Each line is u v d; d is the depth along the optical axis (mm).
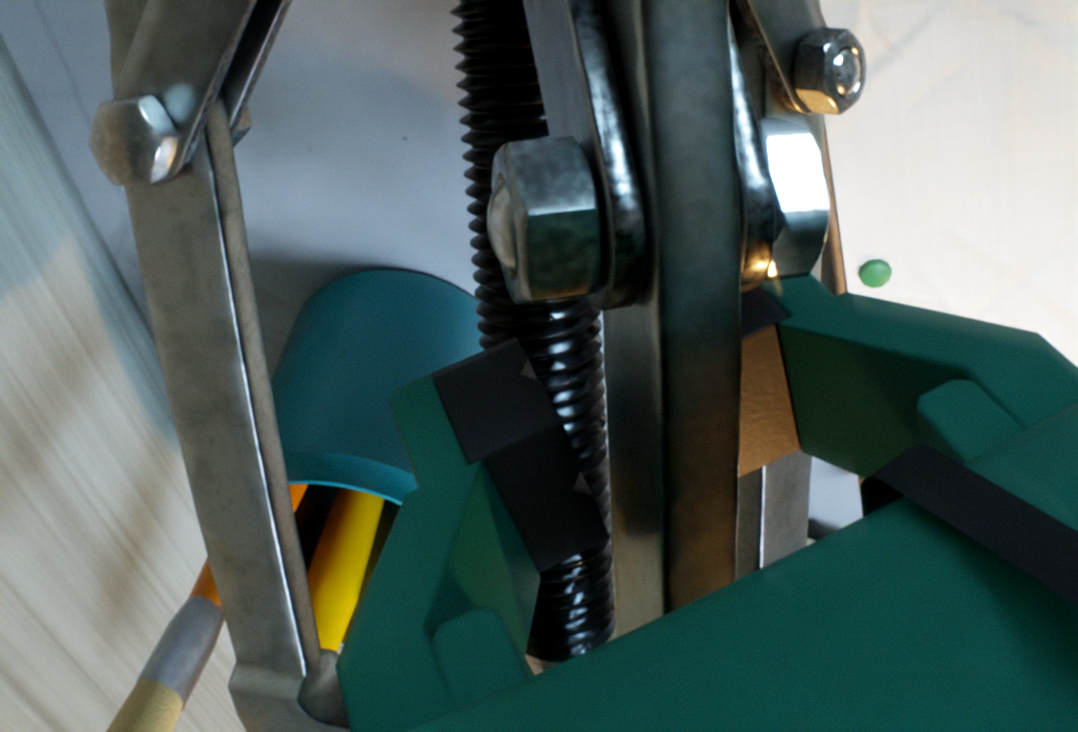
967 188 299
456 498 94
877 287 323
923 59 274
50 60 323
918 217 307
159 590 391
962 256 315
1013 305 325
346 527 356
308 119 333
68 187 360
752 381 103
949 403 84
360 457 302
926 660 60
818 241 89
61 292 352
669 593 96
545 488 102
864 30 270
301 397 325
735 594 69
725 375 88
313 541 373
